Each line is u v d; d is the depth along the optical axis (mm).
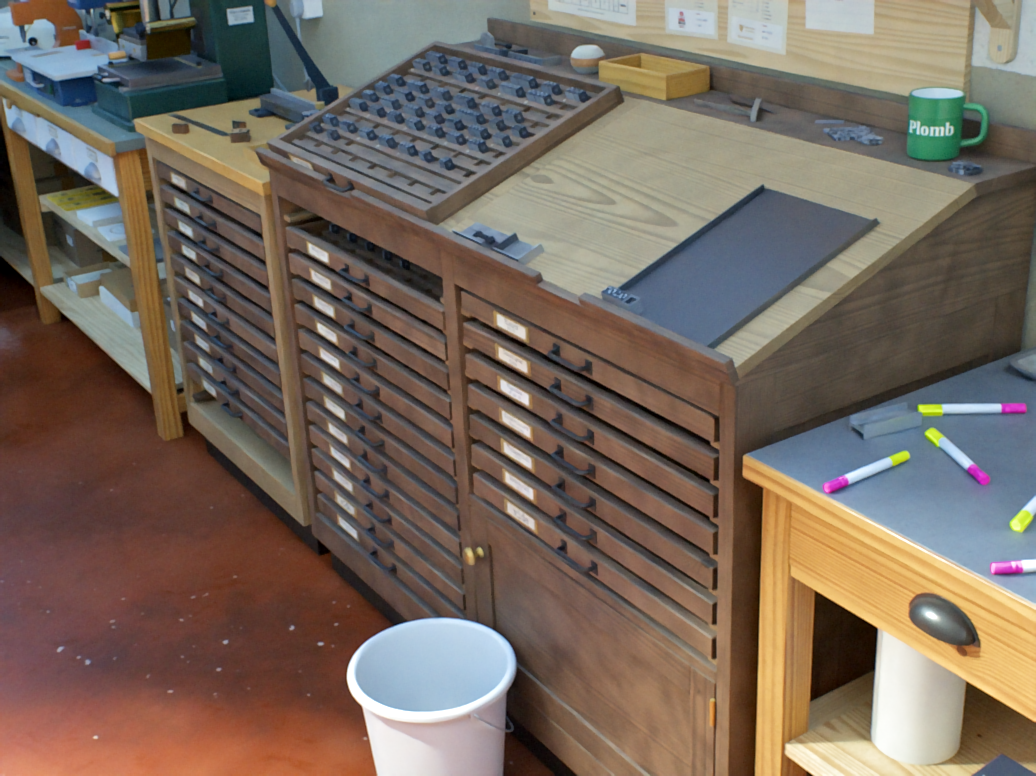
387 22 3575
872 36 2216
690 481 1957
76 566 3410
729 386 1818
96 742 2779
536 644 2486
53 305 4949
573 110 2489
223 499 3691
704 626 2039
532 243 2227
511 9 3083
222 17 3864
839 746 1953
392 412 2770
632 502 2094
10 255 5253
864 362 1935
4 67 4720
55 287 4892
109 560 3429
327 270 2863
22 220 4831
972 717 1998
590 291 2054
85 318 4593
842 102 2287
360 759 2692
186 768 2692
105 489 3776
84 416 4220
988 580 1518
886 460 1756
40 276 4891
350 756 2702
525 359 2249
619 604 2195
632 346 1980
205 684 2940
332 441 3063
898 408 1884
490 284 2275
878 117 2230
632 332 1941
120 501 3708
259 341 3270
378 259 2796
